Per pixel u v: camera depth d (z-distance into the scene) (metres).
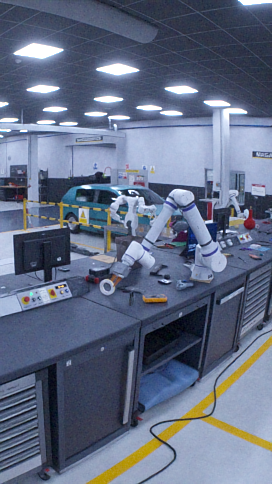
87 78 6.902
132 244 2.757
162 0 2.985
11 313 2.424
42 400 1.924
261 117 9.513
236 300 3.368
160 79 6.669
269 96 6.713
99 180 21.224
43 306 2.566
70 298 2.719
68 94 8.639
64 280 2.801
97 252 7.903
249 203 10.533
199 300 2.823
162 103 9.446
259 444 2.236
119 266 2.761
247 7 2.737
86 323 2.282
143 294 2.782
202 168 11.680
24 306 2.492
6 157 21.383
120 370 2.315
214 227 3.706
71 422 2.114
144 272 3.355
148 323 2.370
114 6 3.268
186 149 12.021
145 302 2.603
